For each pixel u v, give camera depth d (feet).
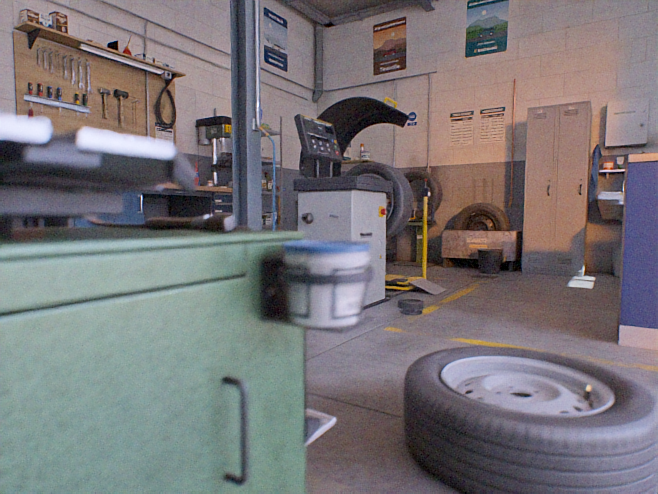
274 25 19.441
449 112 18.947
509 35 17.506
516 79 17.466
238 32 9.849
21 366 1.316
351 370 5.947
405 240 20.371
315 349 6.881
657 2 14.986
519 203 17.676
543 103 17.008
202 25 16.108
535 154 15.718
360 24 20.938
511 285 13.331
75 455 1.462
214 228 2.290
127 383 1.611
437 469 3.423
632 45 15.422
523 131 17.442
